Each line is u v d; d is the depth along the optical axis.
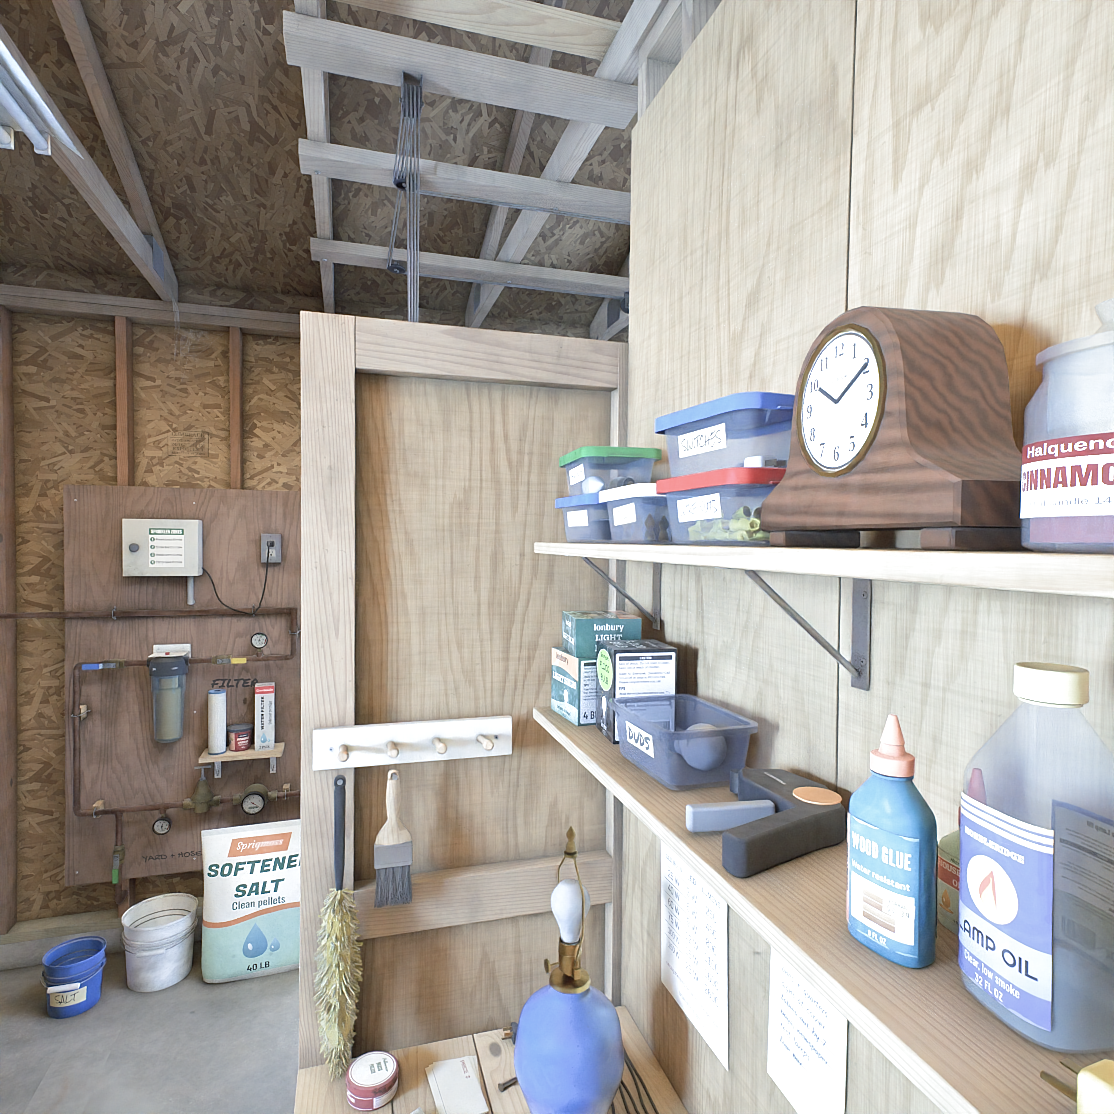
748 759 0.955
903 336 0.504
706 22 1.150
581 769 1.403
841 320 0.565
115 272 2.819
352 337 1.217
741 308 0.973
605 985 1.422
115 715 2.784
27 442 2.767
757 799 0.772
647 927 1.273
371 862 1.292
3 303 2.658
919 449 0.486
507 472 1.343
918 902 0.504
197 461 2.937
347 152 1.684
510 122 2.303
